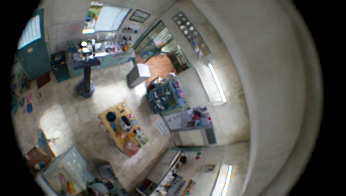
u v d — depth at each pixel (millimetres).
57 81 1265
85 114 1819
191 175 2170
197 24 1846
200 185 1640
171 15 2054
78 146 1343
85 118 1786
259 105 198
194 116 5971
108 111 1779
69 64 1201
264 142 199
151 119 3496
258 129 214
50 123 872
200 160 2645
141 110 3301
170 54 5858
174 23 2138
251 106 289
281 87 127
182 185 1896
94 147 1684
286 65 93
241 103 1976
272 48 114
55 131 931
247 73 211
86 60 1043
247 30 145
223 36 293
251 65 181
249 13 111
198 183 1744
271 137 175
